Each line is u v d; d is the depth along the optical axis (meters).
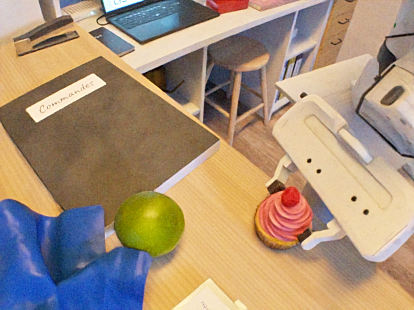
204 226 0.362
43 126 0.423
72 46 0.608
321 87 0.635
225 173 0.414
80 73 0.509
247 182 0.406
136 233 0.284
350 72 0.685
